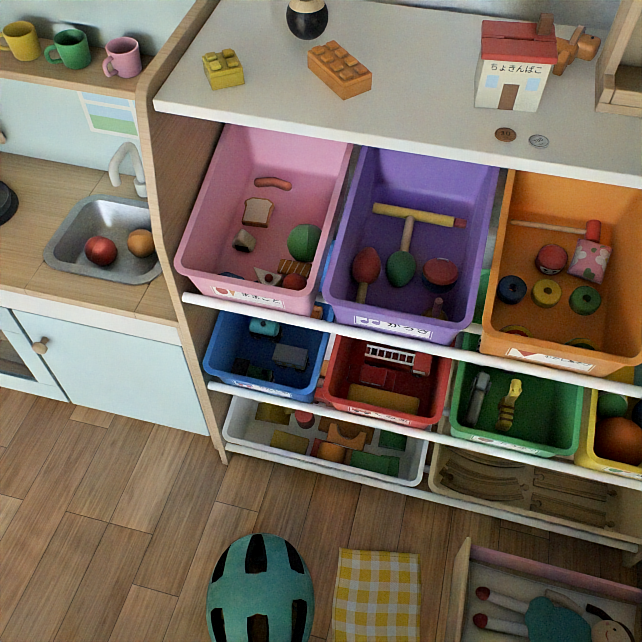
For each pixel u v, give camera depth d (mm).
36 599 1319
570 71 794
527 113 745
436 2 894
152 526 1405
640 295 851
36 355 1357
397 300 1000
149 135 780
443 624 1285
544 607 1204
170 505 1433
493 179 927
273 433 1445
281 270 1010
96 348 1259
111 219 1267
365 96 767
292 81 787
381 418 1145
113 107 1155
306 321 957
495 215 1166
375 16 876
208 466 1488
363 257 983
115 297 1102
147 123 770
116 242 1256
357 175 946
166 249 895
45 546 1382
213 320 1161
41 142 1278
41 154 1306
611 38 738
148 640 1271
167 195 862
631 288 888
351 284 1015
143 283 1118
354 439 1386
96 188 1267
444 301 993
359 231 1021
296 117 744
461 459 1414
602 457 1080
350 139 736
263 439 1461
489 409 1188
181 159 883
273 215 1076
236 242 1030
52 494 1451
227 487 1457
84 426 1552
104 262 1192
